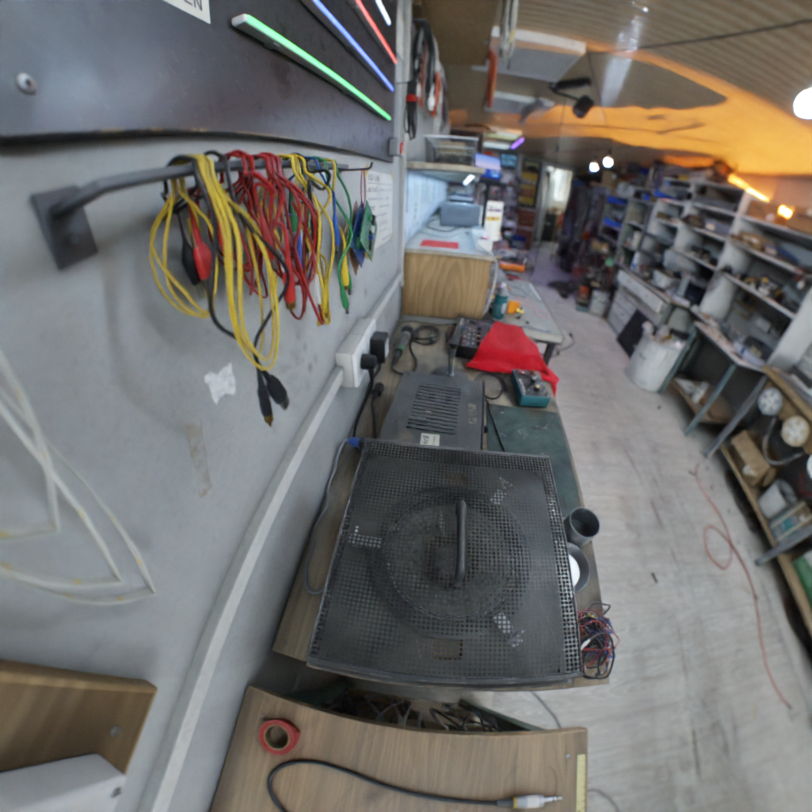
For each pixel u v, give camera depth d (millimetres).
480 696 814
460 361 1015
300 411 465
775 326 1368
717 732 478
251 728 243
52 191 68
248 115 178
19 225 59
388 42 405
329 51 240
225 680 249
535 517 349
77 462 118
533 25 683
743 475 1346
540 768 212
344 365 599
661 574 1111
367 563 303
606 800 424
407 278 1171
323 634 266
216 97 136
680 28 389
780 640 649
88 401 126
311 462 532
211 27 93
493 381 937
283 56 175
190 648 205
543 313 1400
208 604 246
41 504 90
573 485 639
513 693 812
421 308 1255
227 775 183
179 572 209
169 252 170
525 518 384
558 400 2142
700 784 359
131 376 160
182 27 77
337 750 239
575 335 3020
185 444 224
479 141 3113
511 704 779
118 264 129
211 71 118
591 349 2806
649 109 1164
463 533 301
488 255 1061
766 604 816
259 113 189
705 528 1265
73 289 102
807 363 1082
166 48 78
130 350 156
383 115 489
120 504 152
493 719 394
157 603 176
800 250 1011
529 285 1719
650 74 760
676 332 2100
